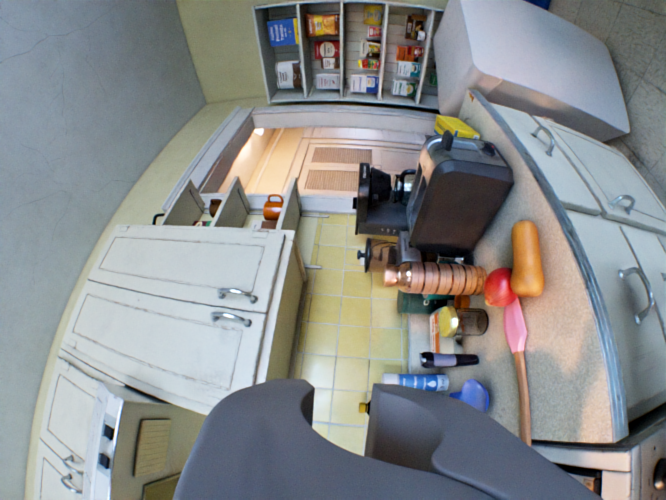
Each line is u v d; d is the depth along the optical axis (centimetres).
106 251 63.2
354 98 165.1
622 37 37.0
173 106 154.0
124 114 109.0
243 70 171.2
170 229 67.0
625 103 50.0
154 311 52.4
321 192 313.2
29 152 53.7
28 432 42.5
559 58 52.1
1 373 38.7
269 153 362.6
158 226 70.6
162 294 55.1
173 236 65.4
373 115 166.9
